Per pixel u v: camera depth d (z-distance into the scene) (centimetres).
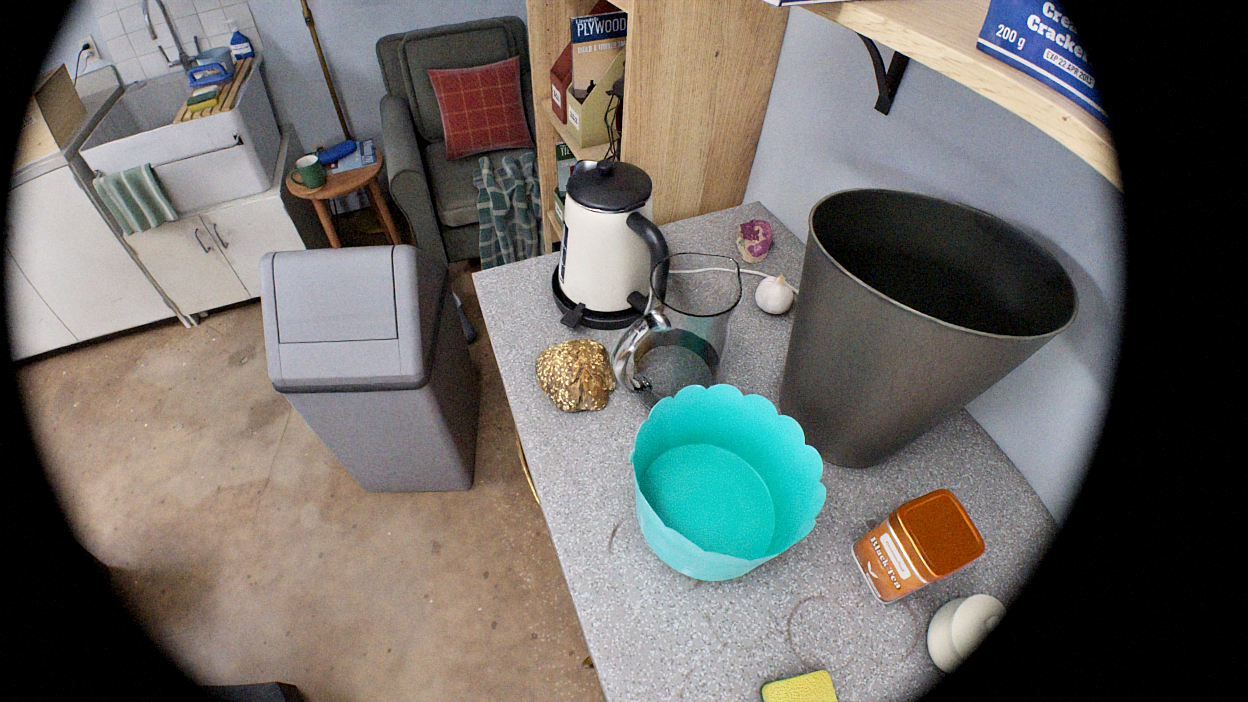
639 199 63.9
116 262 164.2
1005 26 30.7
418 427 116.9
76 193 142.8
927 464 57.7
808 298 49.5
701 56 77.6
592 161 72.3
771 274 83.5
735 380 68.5
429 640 117.1
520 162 194.2
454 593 125.7
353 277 100.0
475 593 125.7
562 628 119.1
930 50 35.3
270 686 94.2
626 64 75.9
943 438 60.0
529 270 86.0
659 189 94.0
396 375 101.2
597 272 69.7
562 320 72.2
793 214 90.4
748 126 90.9
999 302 48.7
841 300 44.2
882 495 55.4
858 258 57.2
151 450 155.0
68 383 174.4
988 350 37.7
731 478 58.0
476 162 203.9
